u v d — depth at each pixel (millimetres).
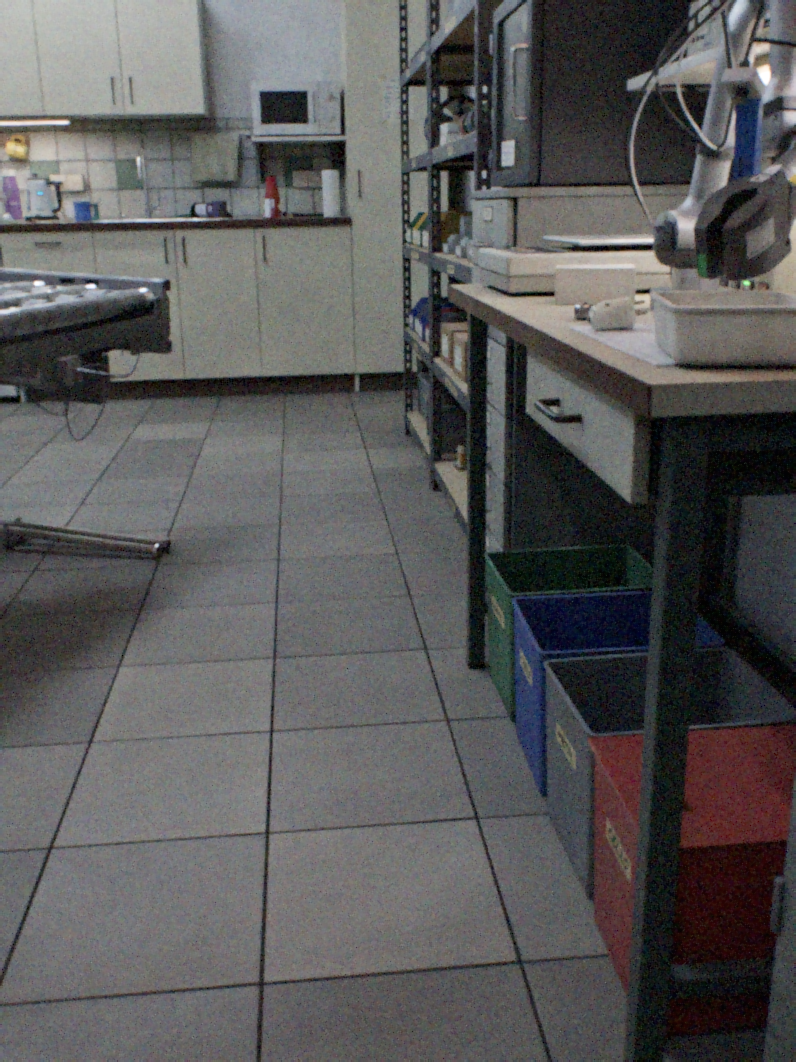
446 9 5018
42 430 4720
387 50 5046
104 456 4199
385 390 5588
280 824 1673
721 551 2201
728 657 1640
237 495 3596
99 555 2994
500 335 2185
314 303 5367
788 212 1131
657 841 1058
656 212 2073
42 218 5341
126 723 2011
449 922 1437
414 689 2131
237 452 4229
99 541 2994
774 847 1153
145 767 1850
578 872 1512
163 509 3441
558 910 1458
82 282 2846
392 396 5407
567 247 1946
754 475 999
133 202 5688
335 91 5321
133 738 1953
